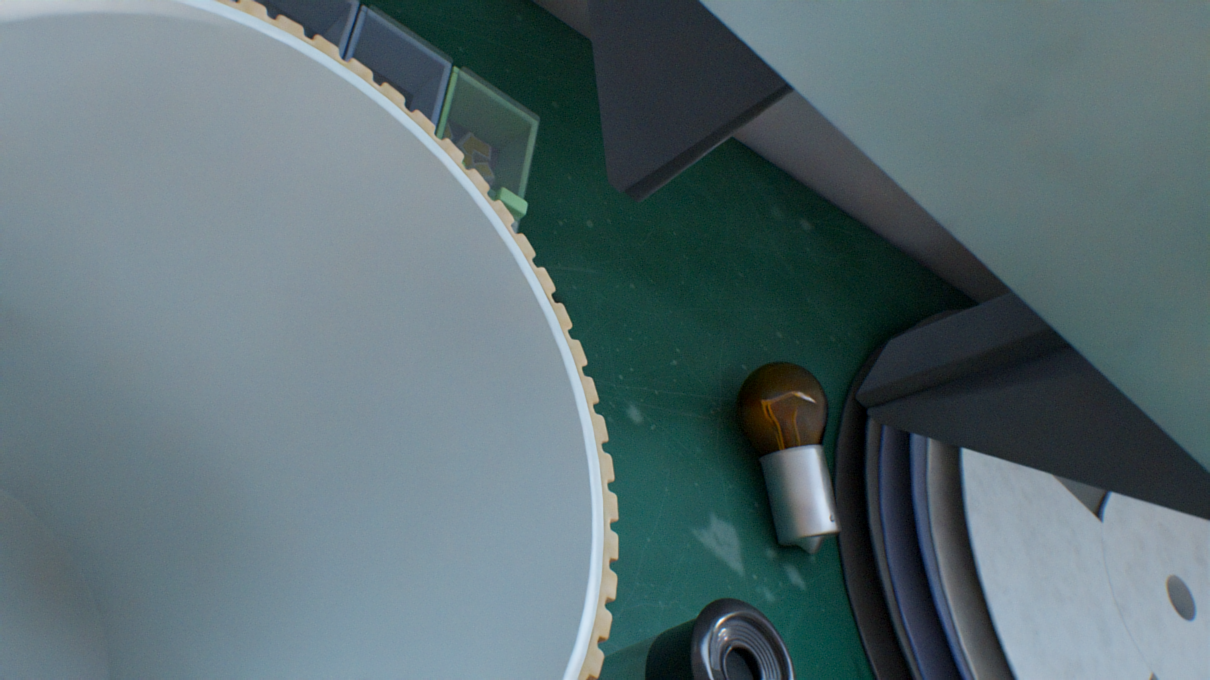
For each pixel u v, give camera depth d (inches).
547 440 7.07
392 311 7.61
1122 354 3.24
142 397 8.65
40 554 9.49
